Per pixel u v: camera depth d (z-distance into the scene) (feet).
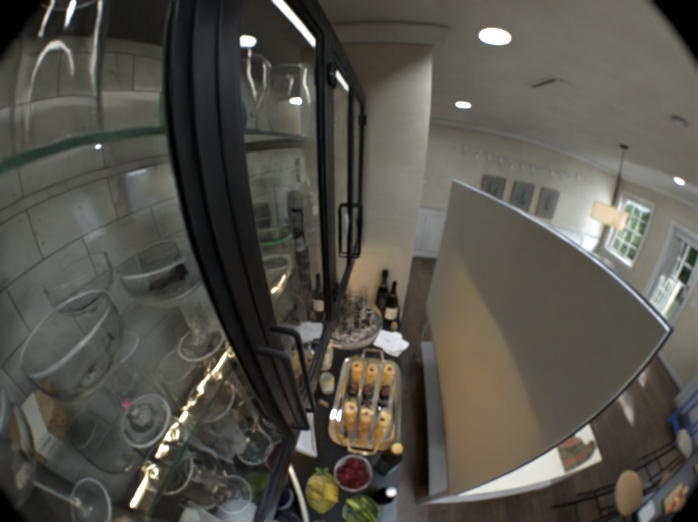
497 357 2.121
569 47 1.241
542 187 10.312
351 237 2.988
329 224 1.703
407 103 2.966
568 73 1.907
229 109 0.462
